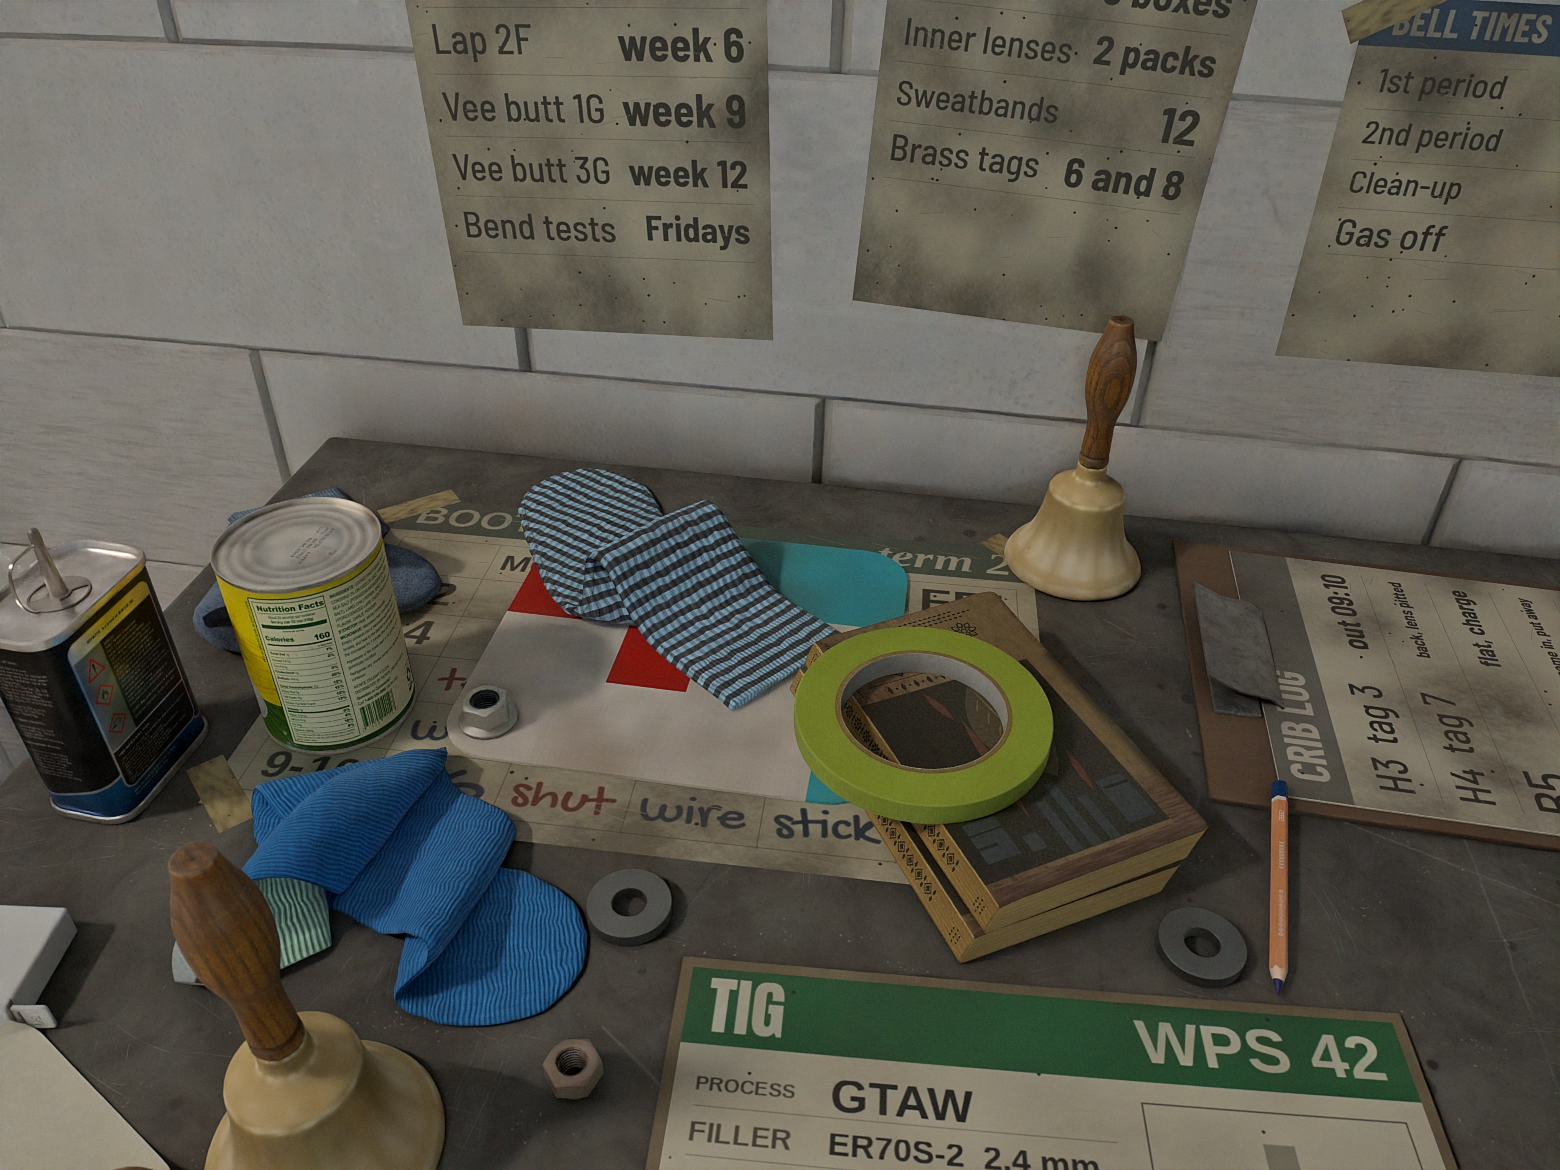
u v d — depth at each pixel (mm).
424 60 666
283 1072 359
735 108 654
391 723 572
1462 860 519
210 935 311
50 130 731
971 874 471
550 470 782
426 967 445
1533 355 663
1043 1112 418
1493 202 618
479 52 658
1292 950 479
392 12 655
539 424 804
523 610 653
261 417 839
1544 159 601
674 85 652
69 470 899
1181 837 485
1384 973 470
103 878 497
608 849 516
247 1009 338
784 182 678
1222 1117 417
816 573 687
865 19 619
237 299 783
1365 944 482
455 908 463
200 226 755
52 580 483
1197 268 669
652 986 461
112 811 518
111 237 770
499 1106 418
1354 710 594
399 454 796
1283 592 677
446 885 475
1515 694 606
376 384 806
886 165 660
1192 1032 445
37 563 503
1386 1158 404
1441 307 656
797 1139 408
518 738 570
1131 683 616
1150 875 491
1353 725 585
